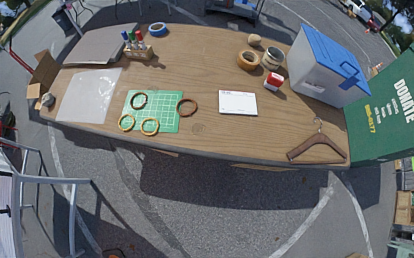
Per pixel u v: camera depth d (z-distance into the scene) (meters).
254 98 0.529
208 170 1.153
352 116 0.910
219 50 0.627
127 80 0.556
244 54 0.589
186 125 0.497
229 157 0.465
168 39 0.648
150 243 0.919
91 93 0.533
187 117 0.506
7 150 0.993
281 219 1.010
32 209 0.810
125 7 2.092
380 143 0.546
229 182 1.124
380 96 0.554
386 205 0.874
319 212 1.010
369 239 0.724
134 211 1.008
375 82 0.596
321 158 0.468
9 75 1.666
